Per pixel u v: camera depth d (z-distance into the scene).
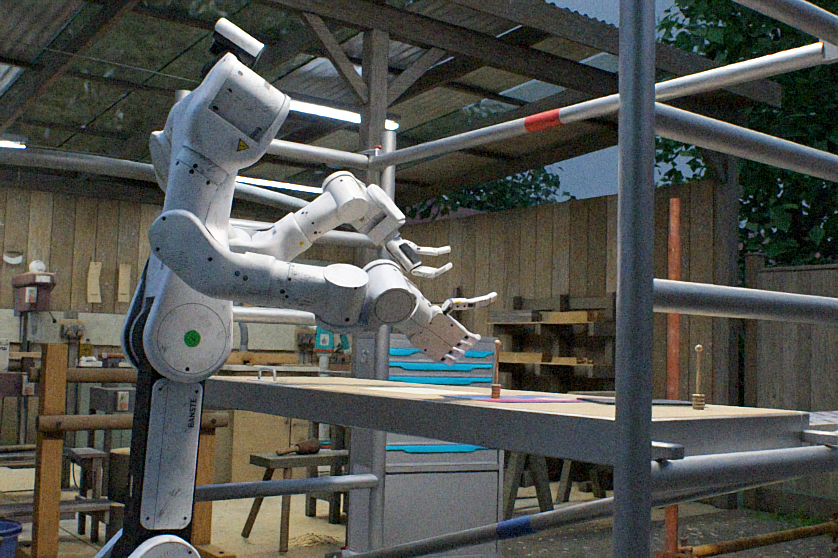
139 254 8.590
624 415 1.242
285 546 4.540
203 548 4.320
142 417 1.692
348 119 6.478
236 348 9.121
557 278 7.825
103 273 8.378
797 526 5.508
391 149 2.987
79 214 8.270
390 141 2.988
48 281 7.416
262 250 2.075
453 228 8.978
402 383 2.422
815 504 5.949
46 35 5.489
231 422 6.593
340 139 7.807
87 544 4.637
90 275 8.251
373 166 2.900
